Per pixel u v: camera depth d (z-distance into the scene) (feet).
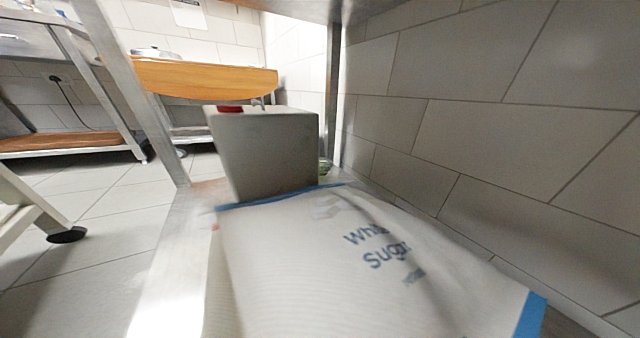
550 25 0.883
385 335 0.394
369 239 0.601
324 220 0.686
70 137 3.558
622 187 0.827
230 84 3.729
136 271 1.645
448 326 0.452
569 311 1.084
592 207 0.914
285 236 0.630
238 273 0.592
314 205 0.807
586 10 0.792
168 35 4.197
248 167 1.366
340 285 0.467
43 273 1.588
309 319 0.415
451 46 1.255
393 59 1.670
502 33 1.029
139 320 0.875
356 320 0.409
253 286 0.519
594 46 0.798
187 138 4.072
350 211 0.751
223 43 4.715
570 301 1.069
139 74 3.058
